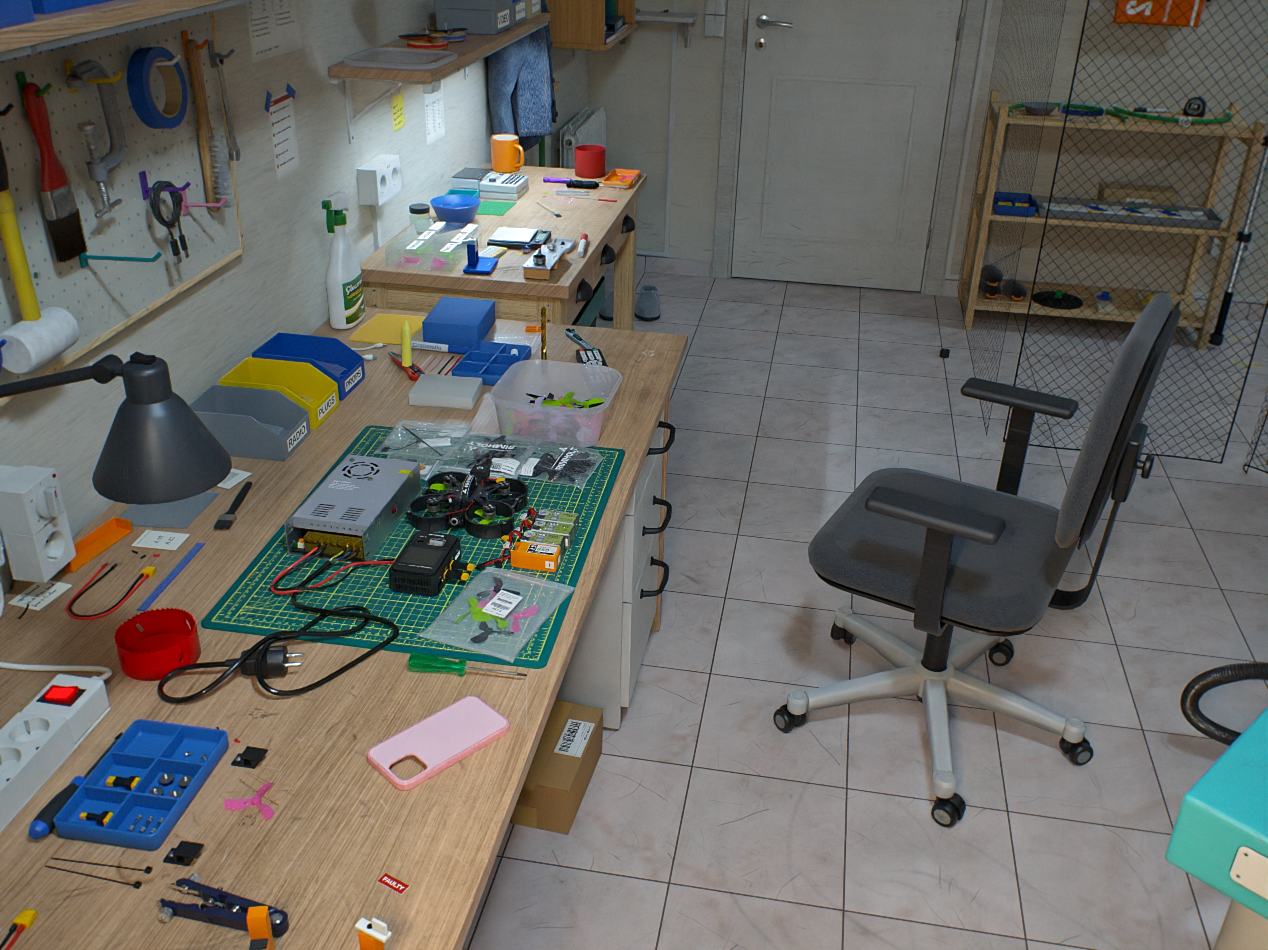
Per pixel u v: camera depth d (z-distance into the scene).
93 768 1.254
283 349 2.198
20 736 1.265
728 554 3.077
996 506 2.395
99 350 1.726
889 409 3.903
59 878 1.129
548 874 2.106
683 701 2.542
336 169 2.475
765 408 3.887
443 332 2.324
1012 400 2.402
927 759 2.398
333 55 2.403
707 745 2.419
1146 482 3.488
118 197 1.693
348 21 2.457
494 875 2.101
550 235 2.787
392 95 2.735
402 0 2.738
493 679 1.413
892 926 2.022
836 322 4.614
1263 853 0.992
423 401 2.080
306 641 1.471
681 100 4.756
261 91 2.123
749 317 4.640
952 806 2.215
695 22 4.610
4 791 1.175
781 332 4.504
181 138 1.838
